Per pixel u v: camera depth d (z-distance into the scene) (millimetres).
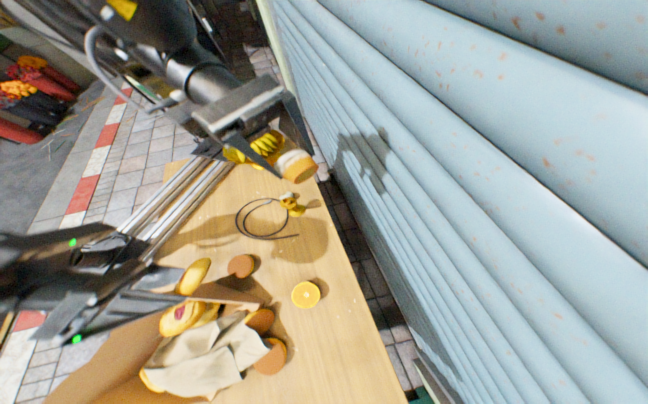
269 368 345
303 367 358
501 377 307
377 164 467
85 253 415
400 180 372
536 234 160
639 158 96
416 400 754
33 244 159
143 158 1798
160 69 151
